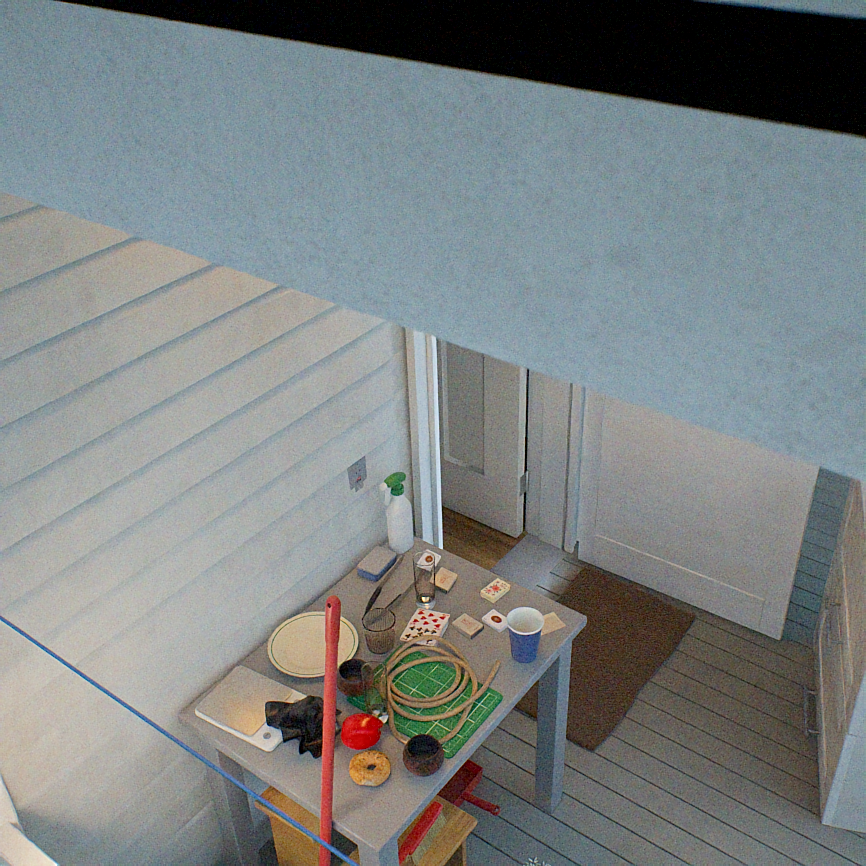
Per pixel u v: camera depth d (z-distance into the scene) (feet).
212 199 1.964
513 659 8.129
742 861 9.253
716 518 11.171
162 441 6.804
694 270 1.409
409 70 1.543
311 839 7.864
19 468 5.957
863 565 9.073
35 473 6.078
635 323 1.509
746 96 1.255
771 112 1.246
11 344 5.652
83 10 1.934
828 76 1.187
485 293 1.658
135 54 1.903
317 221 1.816
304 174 1.781
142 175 2.061
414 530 9.874
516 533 12.993
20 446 5.922
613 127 1.383
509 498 12.768
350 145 1.685
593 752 10.308
